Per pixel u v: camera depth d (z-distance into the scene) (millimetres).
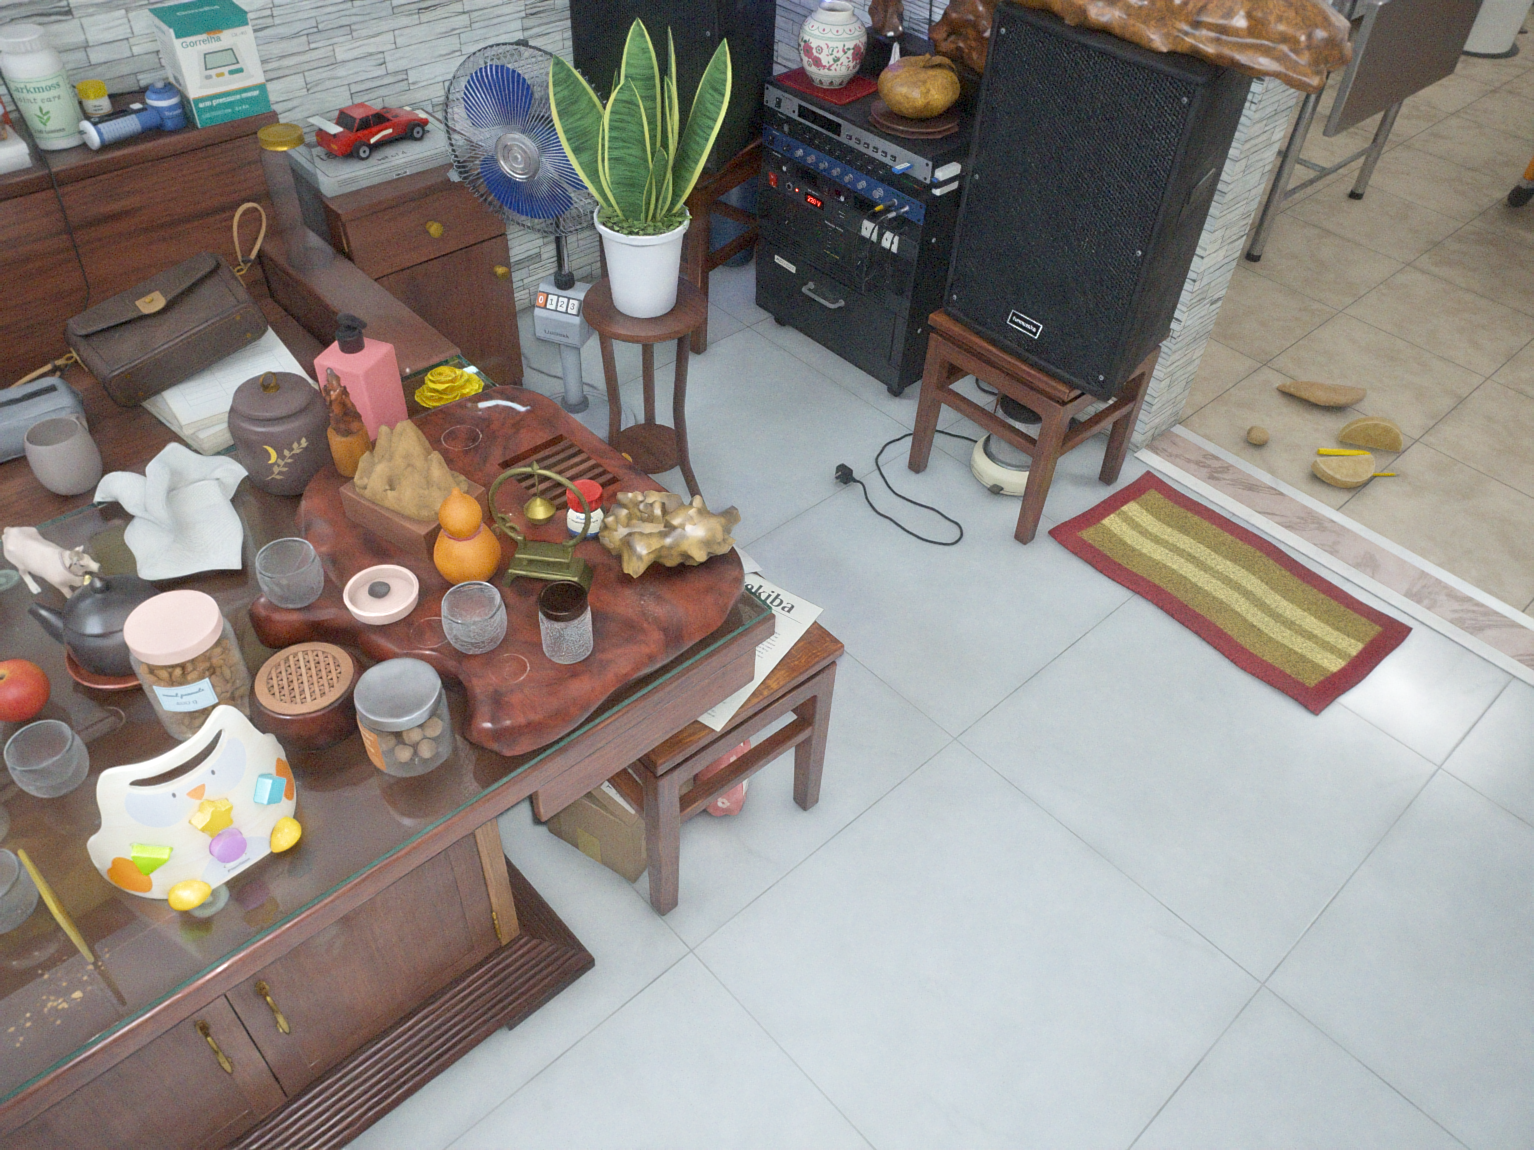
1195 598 2281
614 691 1275
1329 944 1764
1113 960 1728
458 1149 1496
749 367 2792
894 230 2423
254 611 1307
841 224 2534
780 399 2704
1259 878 1841
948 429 2651
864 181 2421
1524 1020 1691
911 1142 1529
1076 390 2118
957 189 2377
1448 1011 1695
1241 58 1666
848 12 2373
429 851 1209
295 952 1299
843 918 1757
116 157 1878
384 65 2338
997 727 2035
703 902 1765
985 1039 1633
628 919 1739
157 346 1819
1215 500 2506
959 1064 1606
